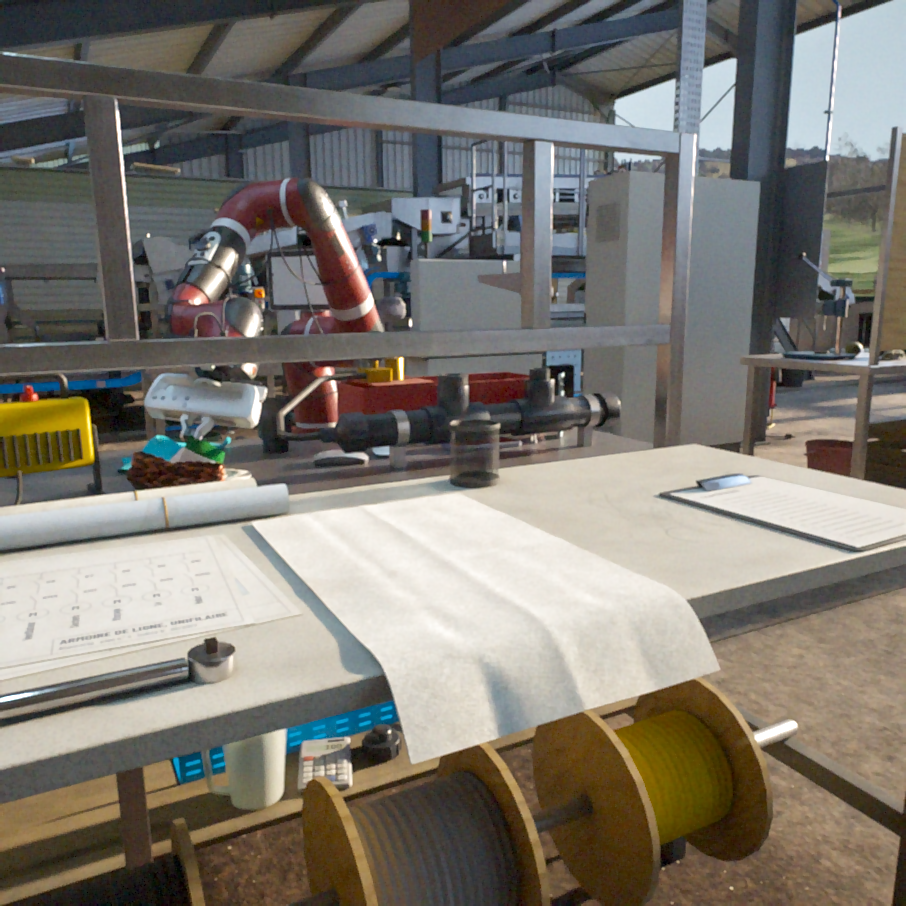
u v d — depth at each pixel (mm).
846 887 1567
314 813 1041
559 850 1248
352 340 1221
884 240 3121
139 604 749
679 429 1578
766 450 6016
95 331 10236
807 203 5733
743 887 1570
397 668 614
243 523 1027
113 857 1259
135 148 19937
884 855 1655
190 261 1561
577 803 1149
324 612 731
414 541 923
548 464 1372
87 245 10014
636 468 1332
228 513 1020
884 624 2816
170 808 1379
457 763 1137
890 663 2517
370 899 867
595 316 5421
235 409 1325
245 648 656
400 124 1195
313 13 12368
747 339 5708
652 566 846
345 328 1881
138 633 683
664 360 1547
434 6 9664
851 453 3661
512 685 634
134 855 1203
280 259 2071
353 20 13368
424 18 9934
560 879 1597
